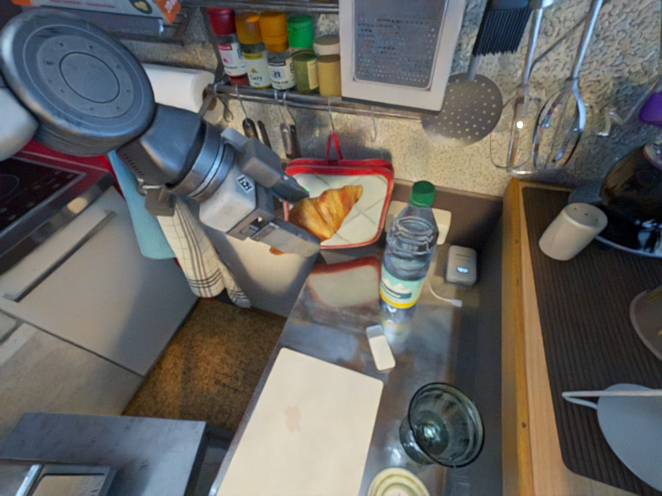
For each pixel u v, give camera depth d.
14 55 0.162
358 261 0.712
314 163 0.535
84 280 1.004
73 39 0.178
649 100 0.351
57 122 0.176
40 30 0.169
